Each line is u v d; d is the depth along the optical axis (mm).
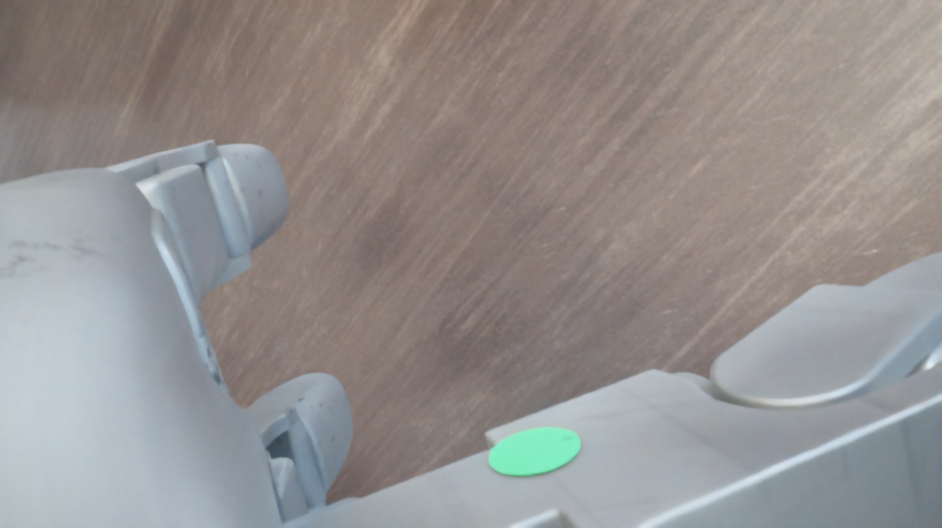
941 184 238
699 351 286
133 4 445
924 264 93
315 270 390
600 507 58
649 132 287
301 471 172
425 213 348
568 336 315
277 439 170
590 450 66
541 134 311
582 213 306
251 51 397
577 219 307
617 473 62
